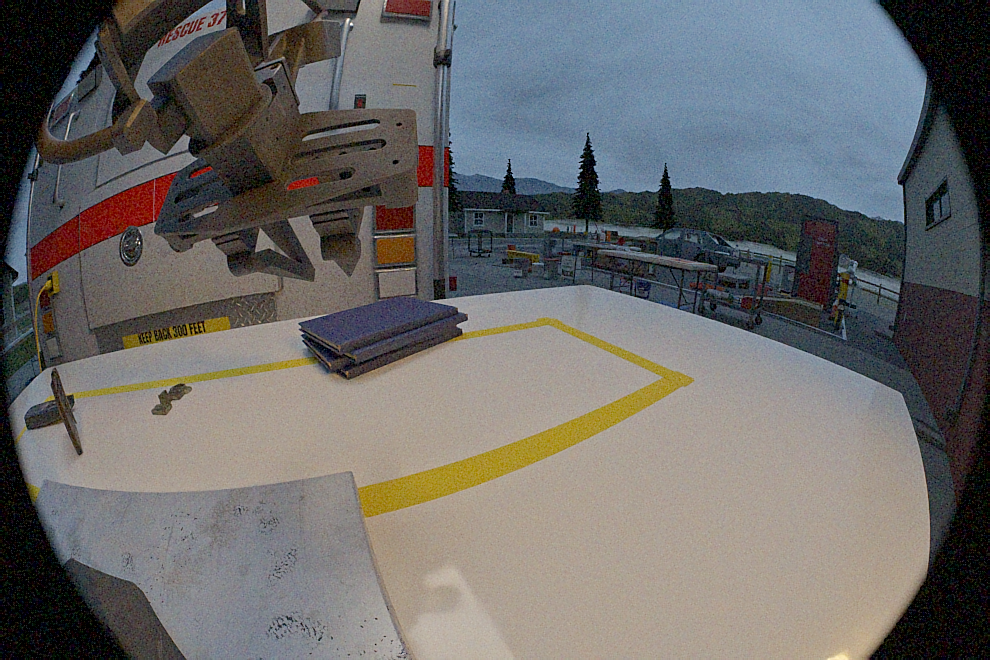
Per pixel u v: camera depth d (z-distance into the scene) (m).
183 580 0.052
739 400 0.260
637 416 0.253
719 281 6.459
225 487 0.139
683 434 0.221
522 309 0.602
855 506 0.084
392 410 0.263
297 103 0.103
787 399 0.245
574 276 5.409
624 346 0.417
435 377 0.327
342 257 0.144
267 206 0.096
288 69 0.085
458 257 9.751
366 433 0.228
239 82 0.056
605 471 0.191
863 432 0.147
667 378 0.319
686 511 0.146
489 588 0.113
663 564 0.114
